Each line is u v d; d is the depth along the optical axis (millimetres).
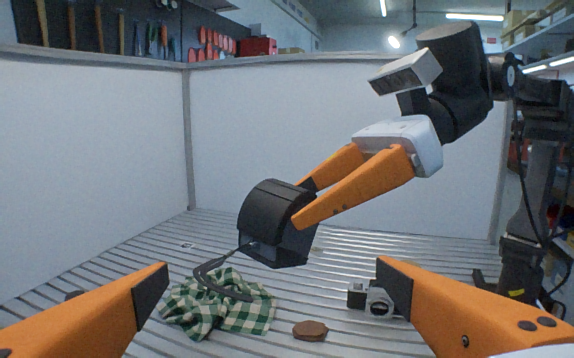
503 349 60
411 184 974
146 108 980
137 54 1651
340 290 706
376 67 929
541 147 506
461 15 4340
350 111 987
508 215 1806
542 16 2520
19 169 592
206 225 1086
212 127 1161
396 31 5461
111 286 100
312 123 1035
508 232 555
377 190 240
